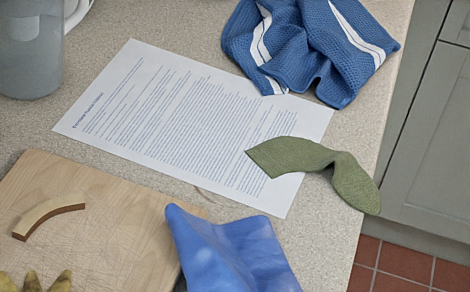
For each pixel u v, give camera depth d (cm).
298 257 97.1
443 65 171.3
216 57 122.8
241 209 101.4
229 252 91.4
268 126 113.1
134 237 93.1
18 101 110.0
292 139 111.2
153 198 97.8
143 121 110.3
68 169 99.3
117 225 94.0
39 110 109.3
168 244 93.1
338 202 104.5
